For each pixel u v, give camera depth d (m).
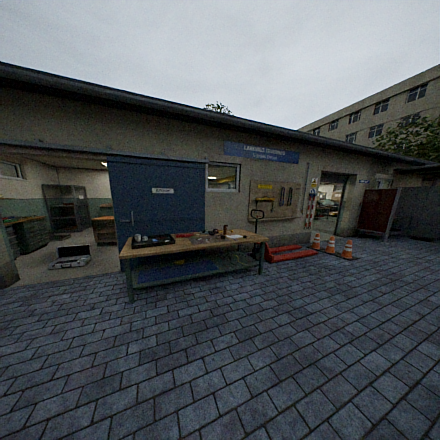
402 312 1.517
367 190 4.028
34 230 3.013
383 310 1.540
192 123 2.240
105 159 1.946
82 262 2.453
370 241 3.985
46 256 2.827
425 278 2.163
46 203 4.283
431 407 0.828
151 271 1.982
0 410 0.802
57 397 0.855
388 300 1.690
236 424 0.760
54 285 1.918
